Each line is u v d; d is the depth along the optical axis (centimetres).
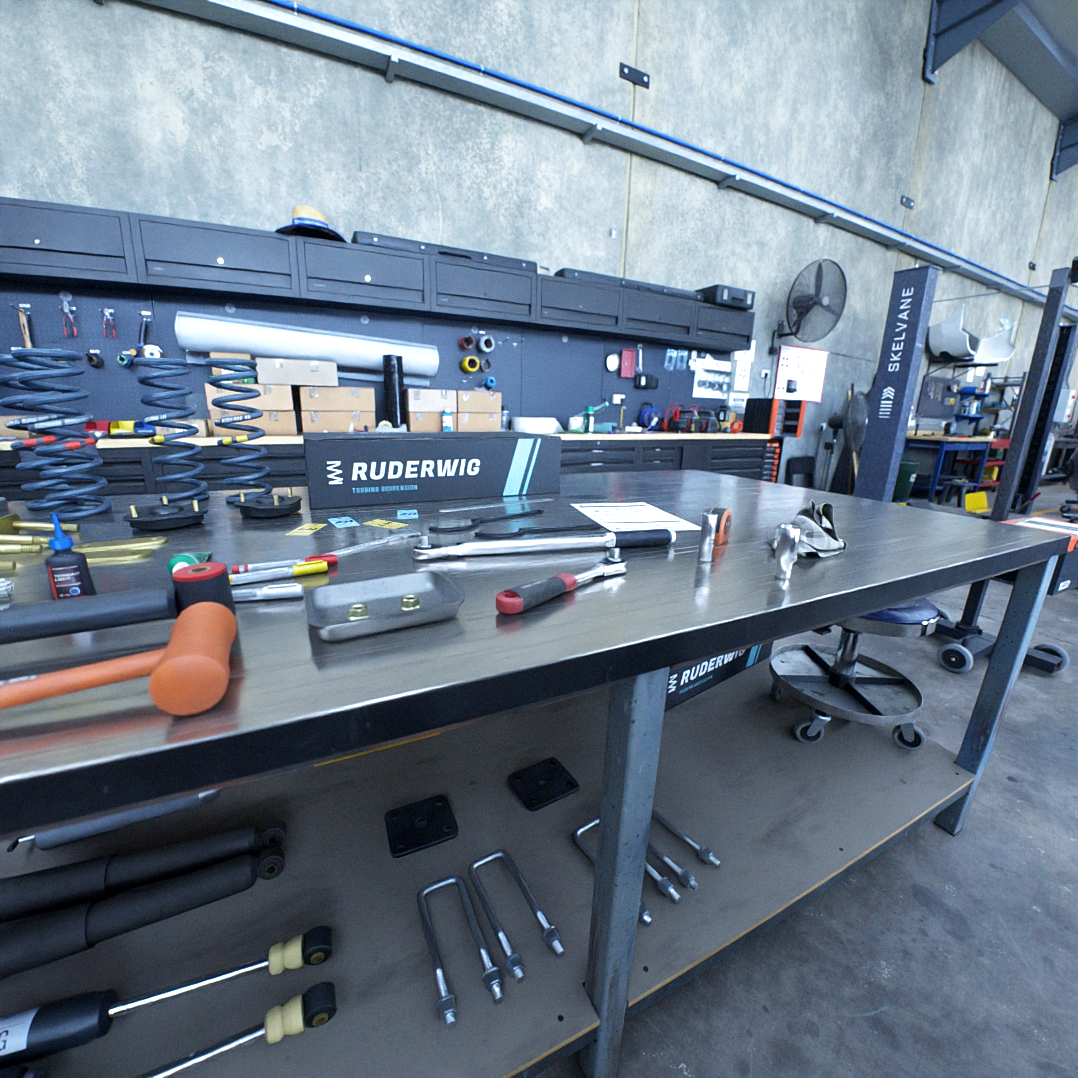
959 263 595.2
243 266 254.6
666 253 407.4
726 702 144.3
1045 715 170.0
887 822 100.6
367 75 278.4
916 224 561.2
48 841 87.3
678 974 72.8
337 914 80.3
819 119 449.6
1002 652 107.7
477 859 91.6
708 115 392.3
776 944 94.6
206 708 35.3
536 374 376.8
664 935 78.1
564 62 328.5
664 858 90.5
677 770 116.1
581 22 326.5
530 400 380.1
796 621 59.8
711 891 85.7
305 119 270.4
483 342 338.0
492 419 321.5
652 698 52.8
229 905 80.8
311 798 105.0
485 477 125.1
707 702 144.2
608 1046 69.8
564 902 83.5
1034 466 495.0
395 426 298.4
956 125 552.8
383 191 298.7
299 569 64.5
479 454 122.8
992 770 142.8
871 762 118.9
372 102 283.3
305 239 264.6
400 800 105.3
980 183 606.1
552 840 96.2
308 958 70.4
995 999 83.5
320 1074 59.4
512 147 327.6
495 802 105.5
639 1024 81.4
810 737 125.3
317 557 68.4
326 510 107.2
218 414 250.0
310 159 276.8
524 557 75.7
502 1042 63.6
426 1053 62.1
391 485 114.5
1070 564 170.8
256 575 61.9
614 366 407.1
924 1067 74.3
